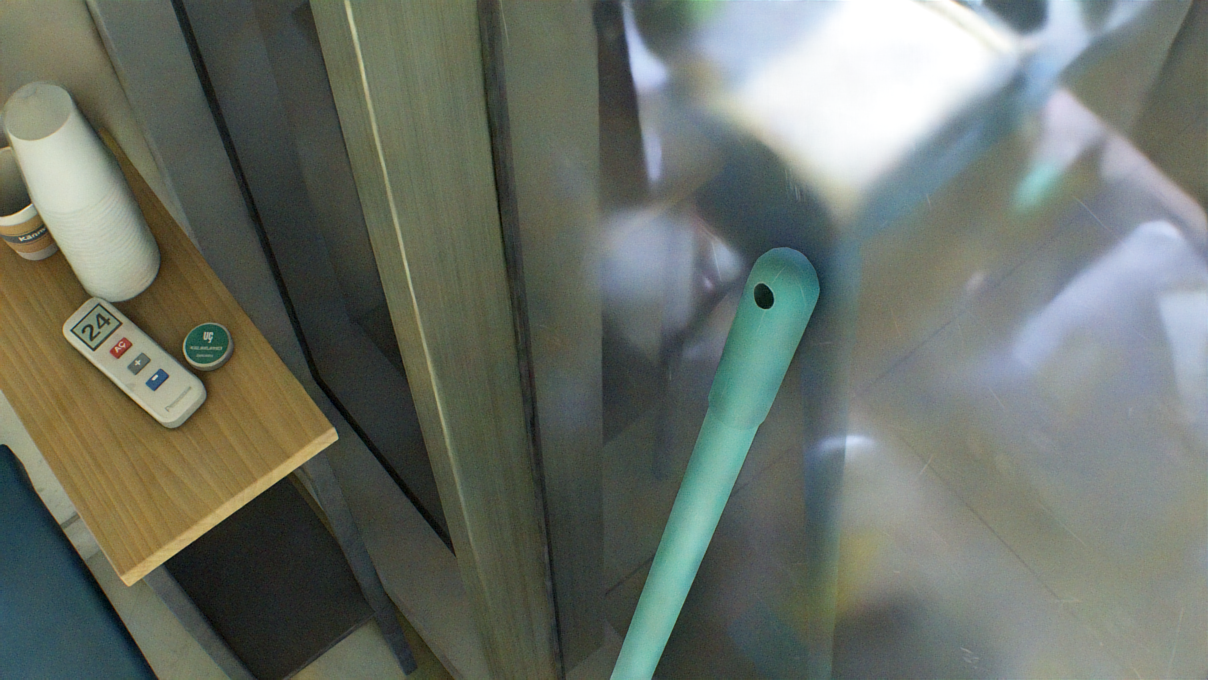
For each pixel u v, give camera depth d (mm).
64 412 1136
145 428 1129
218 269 1542
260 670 1501
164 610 1802
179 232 1216
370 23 611
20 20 1154
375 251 815
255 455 1118
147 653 1774
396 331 897
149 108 1291
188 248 1209
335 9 608
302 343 1757
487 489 1087
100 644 1319
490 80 694
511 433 1040
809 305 541
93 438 1125
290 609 1534
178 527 1090
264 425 1131
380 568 1726
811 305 542
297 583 1548
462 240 798
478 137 734
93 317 1156
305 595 1541
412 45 642
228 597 1539
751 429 615
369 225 790
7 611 1333
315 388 1840
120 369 1134
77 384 1148
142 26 1211
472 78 692
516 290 871
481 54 683
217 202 1459
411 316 836
